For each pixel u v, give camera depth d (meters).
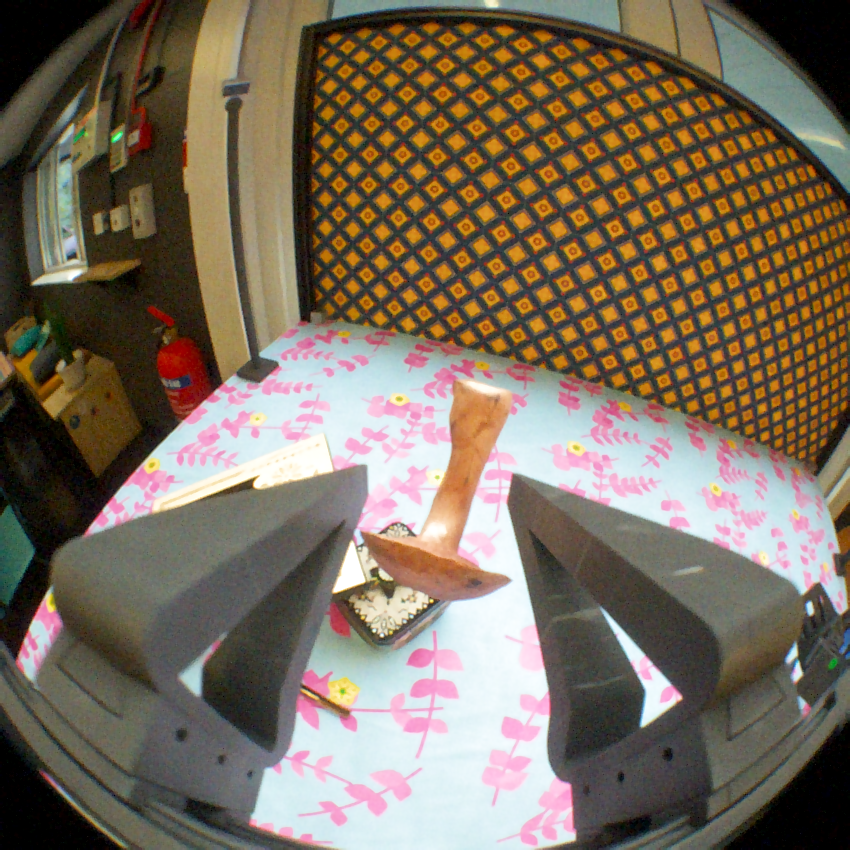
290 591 0.065
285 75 0.481
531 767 0.208
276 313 0.901
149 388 1.314
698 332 0.519
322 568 0.070
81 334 1.342
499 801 0.180
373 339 0.730
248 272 0.766
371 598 0.281
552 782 0.190
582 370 0.663
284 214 0.730
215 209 0.617
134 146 0.534
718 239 0.400
